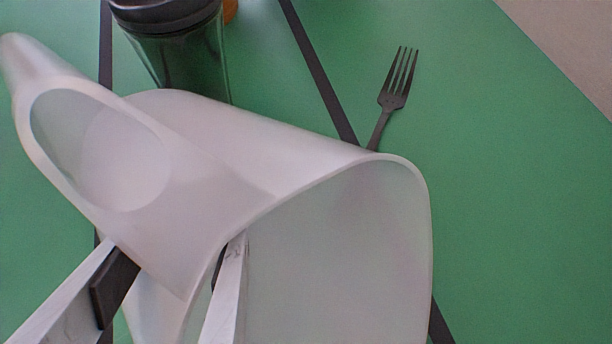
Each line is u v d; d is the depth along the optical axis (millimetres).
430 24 473
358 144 376
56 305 101
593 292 293
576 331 278
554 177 349
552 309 287
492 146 370
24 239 331
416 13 486
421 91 412
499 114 392
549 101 399
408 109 399
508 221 327
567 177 349
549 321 282
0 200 353
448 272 304
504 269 304
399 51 418
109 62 452
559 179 348
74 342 103
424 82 420
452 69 429
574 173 351
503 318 285
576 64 578
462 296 294
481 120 388
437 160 363
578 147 366
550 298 291
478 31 464
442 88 414
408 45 453
